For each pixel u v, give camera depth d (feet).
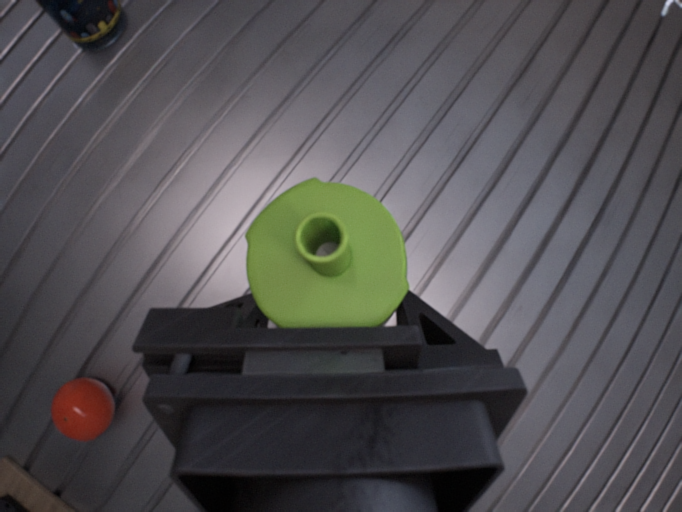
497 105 1.423
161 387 0.306
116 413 1.202
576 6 1.449
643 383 1.427
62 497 1.166
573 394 1.387
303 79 1.323
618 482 1.406
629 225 1.454
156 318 0.371
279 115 1.330
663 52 1.503
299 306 0.397
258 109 1.283
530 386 1.364
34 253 1.184
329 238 0.394
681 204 1.478
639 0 1.546
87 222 1.246
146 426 1.213
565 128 1.413
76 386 1.048
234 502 0.413
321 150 1.303
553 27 1.437
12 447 1.150
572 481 1.379
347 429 0.292
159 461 1.213
